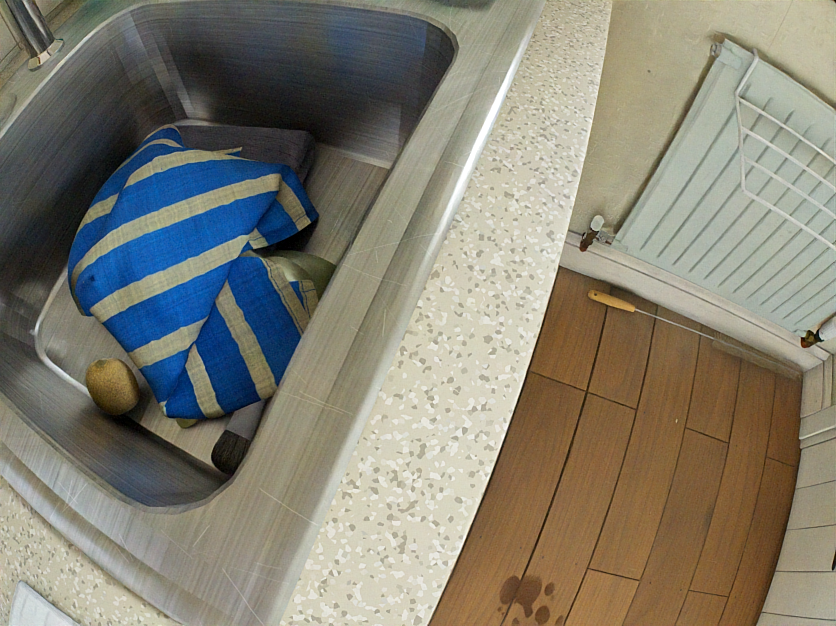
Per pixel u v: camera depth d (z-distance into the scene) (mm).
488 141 244
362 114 404
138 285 327
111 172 439
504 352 201
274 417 190
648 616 885
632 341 1147
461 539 174
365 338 201
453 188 228
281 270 351
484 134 242
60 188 377
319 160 455
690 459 1027
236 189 363
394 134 413
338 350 200
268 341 363
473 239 221
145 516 174
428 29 298
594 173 907
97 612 156
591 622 894
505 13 292
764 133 552
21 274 360
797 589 736
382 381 197
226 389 346
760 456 1013
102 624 154
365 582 168
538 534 985
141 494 196
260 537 172
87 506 174
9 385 221
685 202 784
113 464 217
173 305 336
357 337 202
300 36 342
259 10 325
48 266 394
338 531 175
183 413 342
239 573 166
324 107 411
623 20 567
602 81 696
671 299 1134
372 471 184
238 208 359
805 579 725
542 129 248
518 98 258
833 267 678
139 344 333
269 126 460
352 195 437
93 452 214
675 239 886
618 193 925
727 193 707
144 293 329
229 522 174
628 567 939
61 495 175
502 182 234
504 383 196
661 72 619
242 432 343
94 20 335
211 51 382
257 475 181
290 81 393
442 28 287
